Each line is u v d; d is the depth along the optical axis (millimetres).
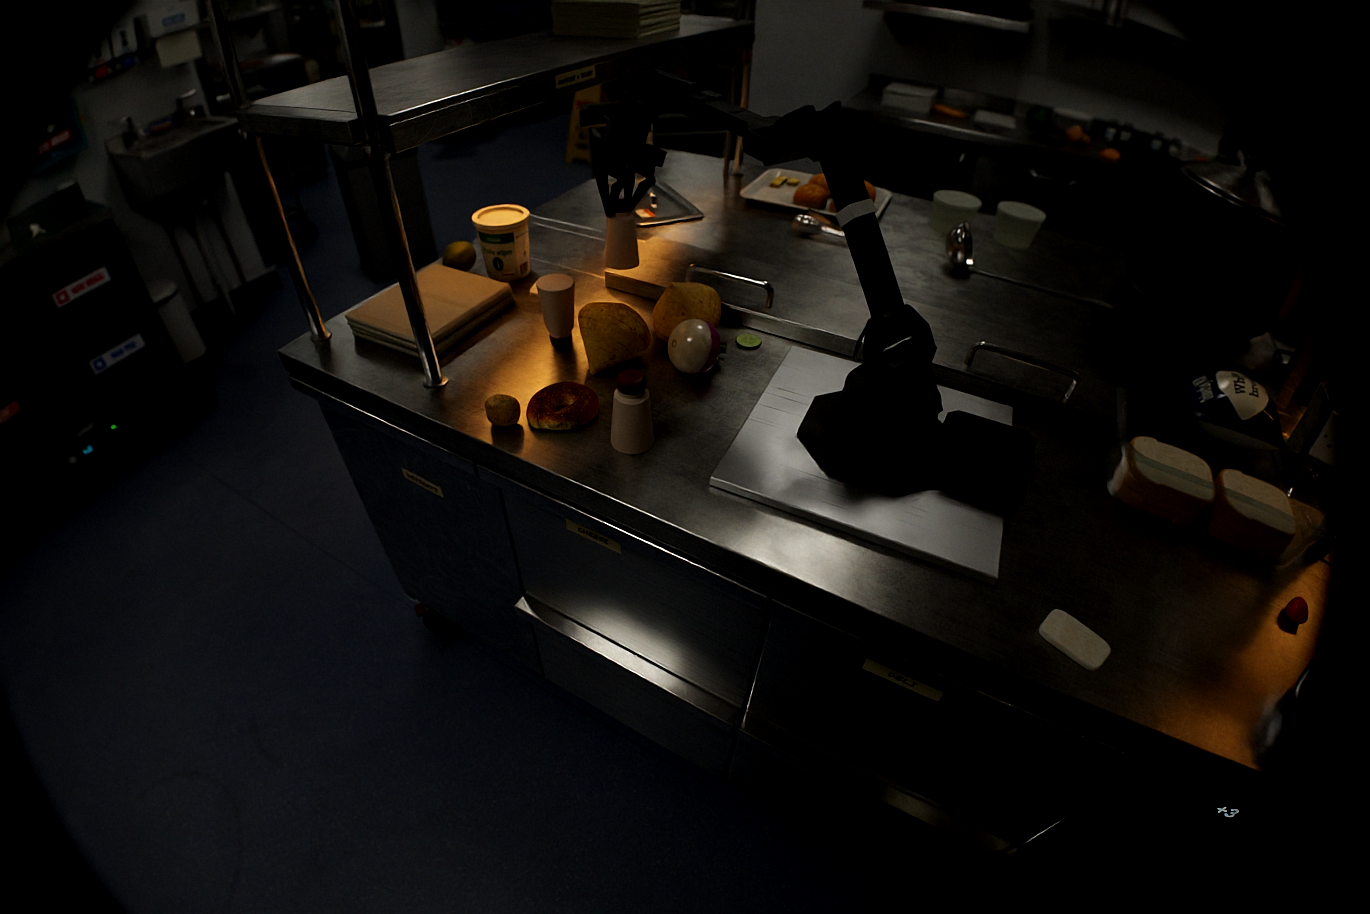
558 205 1501
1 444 1646
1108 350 1037
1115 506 754
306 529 1898
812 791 1044
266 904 1131
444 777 1354
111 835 1185
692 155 1816
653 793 1337
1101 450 835
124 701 1441
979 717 699
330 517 1937
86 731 1367
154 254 2478
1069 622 617
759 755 1060
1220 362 1025
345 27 598
